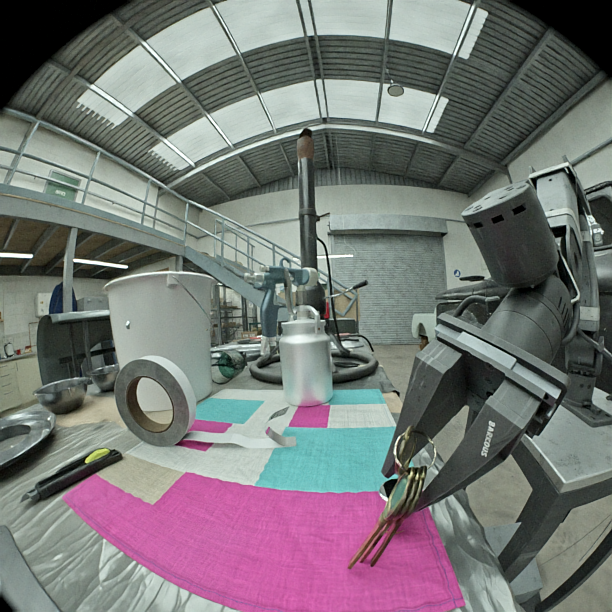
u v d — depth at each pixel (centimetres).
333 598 8.4
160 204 495.1
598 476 9.3
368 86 258.1
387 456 15.0
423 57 135.4
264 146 431.8
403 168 570.1
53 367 92.6
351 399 43.5
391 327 701.0
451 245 637.7
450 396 13.7
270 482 20.5
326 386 41.4
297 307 41.2
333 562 11.3
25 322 163.9
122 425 29.8
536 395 7.7
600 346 17.3
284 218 683.2
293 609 7.5
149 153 321.2
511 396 8.9
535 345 10.0
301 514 16.2
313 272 40.6
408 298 679.3
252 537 13.4
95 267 305.6
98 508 11.5
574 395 23.3
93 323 129.5
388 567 10.3
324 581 9.7
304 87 273.3
